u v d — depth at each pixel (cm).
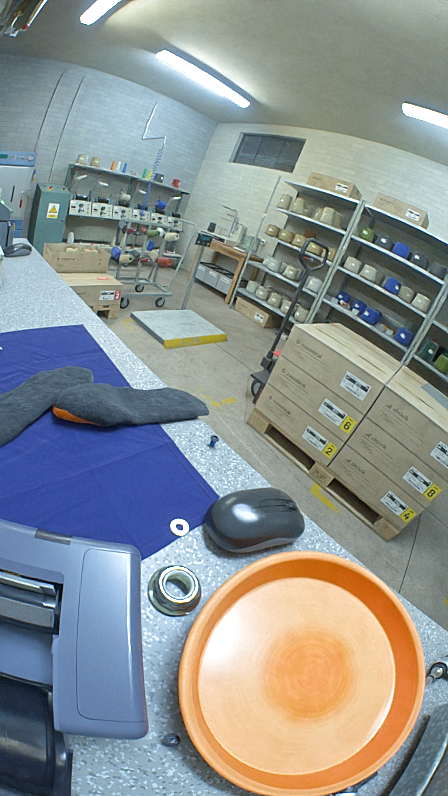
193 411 35.0
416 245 273.0
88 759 5.3
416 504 126.9
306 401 160.5
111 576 12.2
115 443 27.5
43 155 255.1
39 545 11.7
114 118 281.7
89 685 7.2
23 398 25.8
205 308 366.0
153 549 20.1
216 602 15.2
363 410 139.3
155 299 333.9
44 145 245.1
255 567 18.1
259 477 30.9
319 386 153.3
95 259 236.4
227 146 397.9
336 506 155.4
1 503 17.2
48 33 85.0
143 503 23.3
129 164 357.0
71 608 9.9
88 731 5.2
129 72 215.3
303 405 162.3
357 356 150.1
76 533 18.6
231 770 5.8
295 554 20.0
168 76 226.8
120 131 304.6
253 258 387.4
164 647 14.1
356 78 139.6
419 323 296.4
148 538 20.8
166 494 25.0
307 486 162.3
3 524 11.5
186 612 16.5
